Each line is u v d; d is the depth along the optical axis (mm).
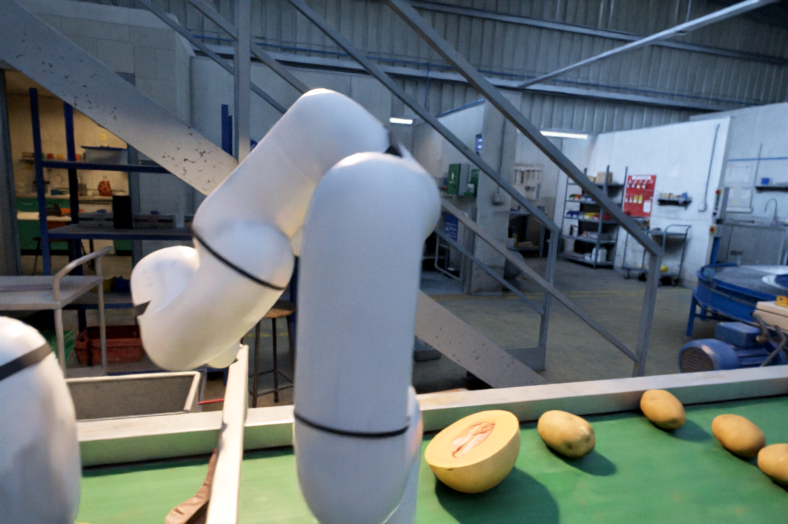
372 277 263
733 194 8933
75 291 2034
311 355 282
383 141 363
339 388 276
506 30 8521
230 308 376
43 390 290
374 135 362
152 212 2761
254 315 397
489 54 8506
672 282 6548
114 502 623
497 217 5286
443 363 3281
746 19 9856
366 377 273
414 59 8153
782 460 714
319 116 357
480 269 5348
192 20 7145
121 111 1638
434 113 8423
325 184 275
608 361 3474
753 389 1043
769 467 724
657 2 9221
